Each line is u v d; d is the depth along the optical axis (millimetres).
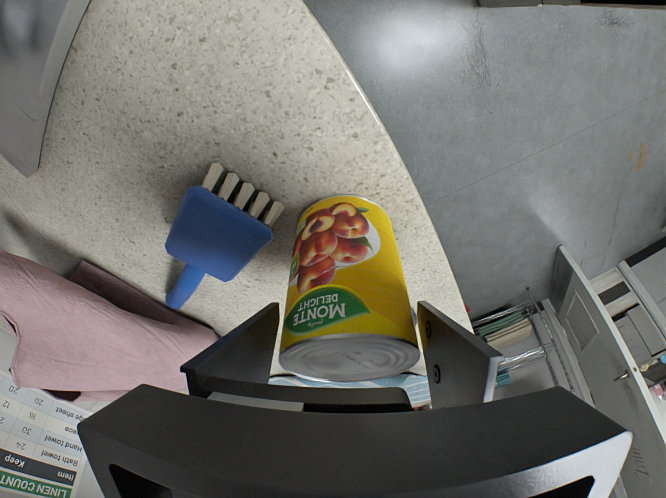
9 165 140
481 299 1910
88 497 245
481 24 645
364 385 452
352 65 813
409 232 193
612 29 494
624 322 2307
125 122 130
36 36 69
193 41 101
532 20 585
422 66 793
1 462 162
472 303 1953
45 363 178
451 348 77
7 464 168
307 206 178
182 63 109
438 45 729
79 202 176
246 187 156
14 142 111
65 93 108
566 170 1018
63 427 284
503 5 484
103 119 126
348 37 741
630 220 1200
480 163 1061
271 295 261
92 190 167
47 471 215
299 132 140
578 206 1174
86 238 210
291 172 159
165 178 162
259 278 241
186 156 150
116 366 219
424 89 855
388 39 736
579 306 1302
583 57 619
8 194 164
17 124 102
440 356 87
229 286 253
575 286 1304
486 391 52
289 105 128
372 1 644
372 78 843
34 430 235
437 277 233
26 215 186
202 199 131
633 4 158
